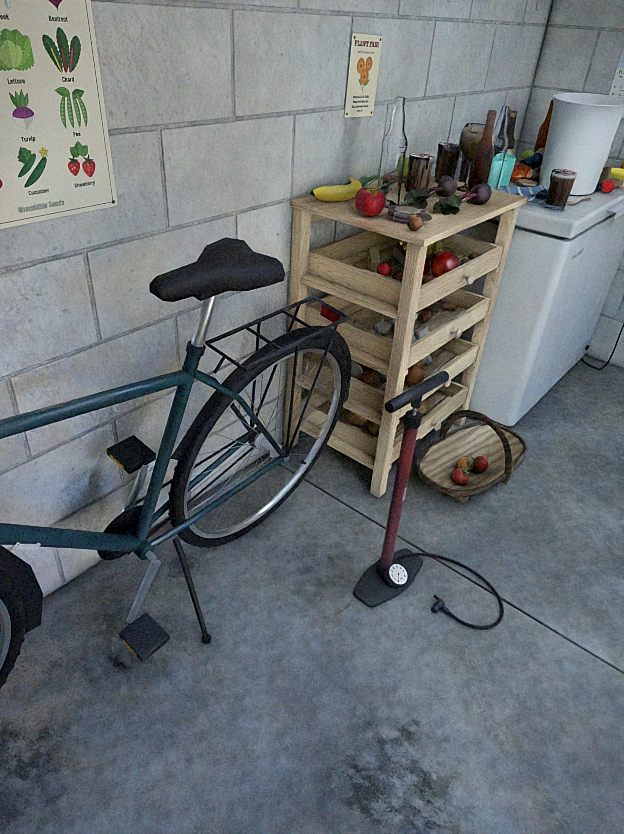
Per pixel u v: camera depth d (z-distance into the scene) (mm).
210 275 1076
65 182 1183
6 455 1333
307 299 1527
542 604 1684
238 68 1393
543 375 2385
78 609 1579
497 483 1948
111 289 1369
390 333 1931
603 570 1803
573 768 1320
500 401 2307
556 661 1536
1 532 1027
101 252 1310
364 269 1714
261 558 1760
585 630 1621
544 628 1617
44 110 1098
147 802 1214
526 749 1347
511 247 2030
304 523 1889
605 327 2852
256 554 1771
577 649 1569
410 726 1373
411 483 2082
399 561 1765
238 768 1277
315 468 2119
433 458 2074
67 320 1313
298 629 1567
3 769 1250
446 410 2187
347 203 1713
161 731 1331
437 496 2034
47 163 1141
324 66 1605
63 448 1447
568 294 2167
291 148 1634
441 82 2071
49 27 1050
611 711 1434
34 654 1466
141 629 1392
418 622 1608
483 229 2068
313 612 1614
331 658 1504
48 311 1269
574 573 1786
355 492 2026
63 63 1091
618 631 1625
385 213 1651
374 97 1818
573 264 2052
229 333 1346
